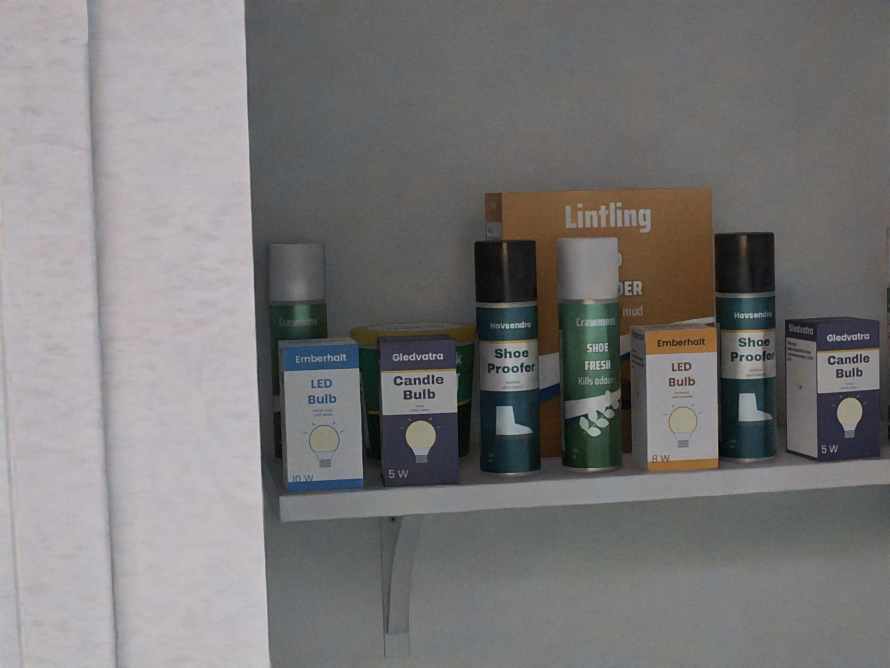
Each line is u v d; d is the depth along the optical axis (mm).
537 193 1477
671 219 1494
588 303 1395
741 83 1609
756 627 1650
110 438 694
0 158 666
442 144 1566
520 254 1383
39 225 669
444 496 1363
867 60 1628
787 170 1622
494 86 1571
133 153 688
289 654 1576
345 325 1563
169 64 688
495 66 1569
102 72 684
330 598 1579
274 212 1546
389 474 1368
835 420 1422
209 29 689
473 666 1606
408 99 1559
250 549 707
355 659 1587
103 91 684
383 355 1361
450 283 1577
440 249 1573
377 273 1565
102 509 681
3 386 672
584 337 1397
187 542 702
